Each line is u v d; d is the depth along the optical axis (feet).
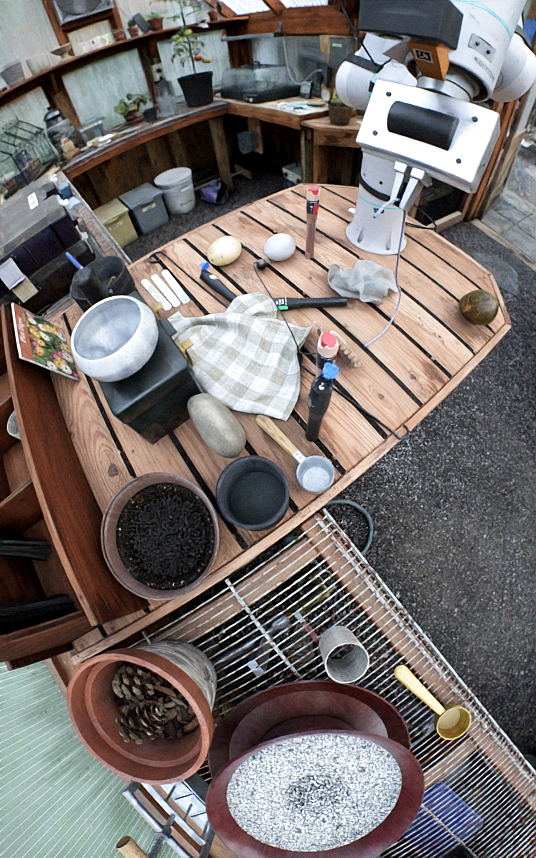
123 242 6.760
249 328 1.832
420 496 3.880
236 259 2.277
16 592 1.170
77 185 6.018
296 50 4.090
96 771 0.851
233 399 1.743
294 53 4.193
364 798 0.615
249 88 5.247
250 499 1.507
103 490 1.625
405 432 1.587
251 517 1.470
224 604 1.377
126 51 3.795
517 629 2.850
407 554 3.592
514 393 4.279
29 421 1.370
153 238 6.862
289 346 1.871
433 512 3.751
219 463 1.629
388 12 0.305
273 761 0.738
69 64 3.272
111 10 2.707
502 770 0.706
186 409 1.646
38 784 0.565
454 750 0.859
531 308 4.973
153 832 0.687
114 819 0.641
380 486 4.010
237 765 0.716
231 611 1.360
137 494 1.360
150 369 1.383
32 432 1.343
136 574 1.210
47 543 1.480
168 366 1.378
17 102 3.430
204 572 1.144
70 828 0.470
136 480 1.320
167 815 0.815
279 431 1.608
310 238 2.033
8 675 0.944
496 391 4.357
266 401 1.696
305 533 1.457
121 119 5.229
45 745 0.776
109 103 4.719
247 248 2.325
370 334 1.864
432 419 4.304
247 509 1.488
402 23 0.313
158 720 0.752
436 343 1.795
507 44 0.358
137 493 1.363
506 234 6.011
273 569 1.429
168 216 7.230
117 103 4.824
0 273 1.803
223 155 6.269
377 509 3.895
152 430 1.590
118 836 0.563
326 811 0.615
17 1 1.716
